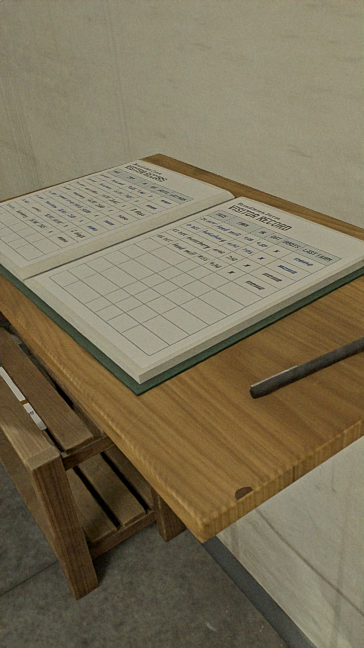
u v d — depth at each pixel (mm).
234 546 1294
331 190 637
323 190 647
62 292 536
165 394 421
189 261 563
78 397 444
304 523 982
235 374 432
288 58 615
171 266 558
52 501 1187
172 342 452
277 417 390
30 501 1493
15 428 1269
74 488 1515
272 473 350
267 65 645
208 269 546
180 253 579
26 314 534
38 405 1327
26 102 1308
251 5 630
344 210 632
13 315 536
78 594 1361
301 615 1137
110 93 968
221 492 342
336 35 554
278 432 378
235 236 600
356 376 417
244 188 745
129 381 432
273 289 504
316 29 571
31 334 505
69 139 1186
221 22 680
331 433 373
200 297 505
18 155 1503
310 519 959
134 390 423
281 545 1090
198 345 450
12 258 607
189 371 440
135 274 551
